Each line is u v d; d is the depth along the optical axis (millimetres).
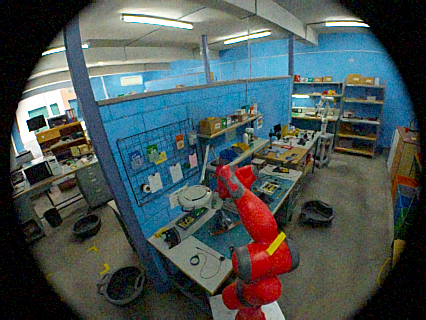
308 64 4376
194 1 1377
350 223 2256
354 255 1822
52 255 2143
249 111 1973
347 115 3924
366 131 4119
